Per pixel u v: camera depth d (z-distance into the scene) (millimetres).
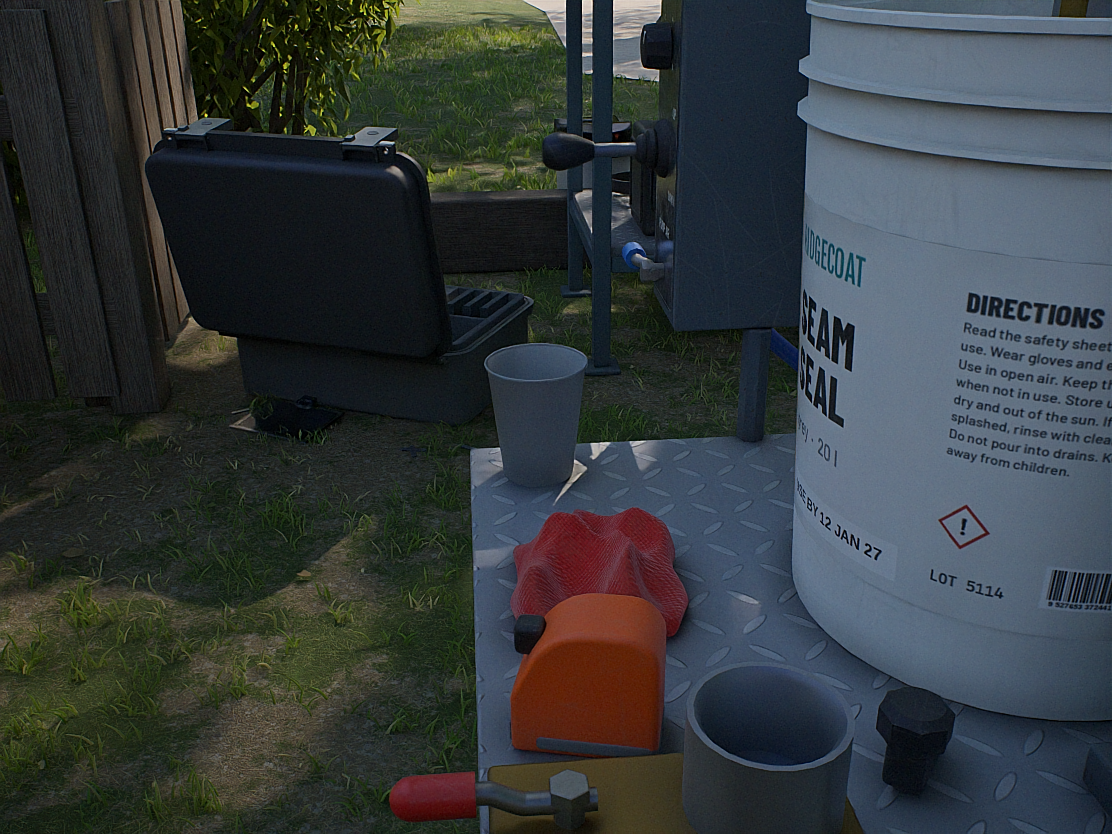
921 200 506
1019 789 541
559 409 812
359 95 6101
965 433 532
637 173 2209
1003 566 551
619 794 479
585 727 554
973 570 560
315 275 1794
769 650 647
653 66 829
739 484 843
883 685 616
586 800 456
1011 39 453
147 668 1313
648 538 709
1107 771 521
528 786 484
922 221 509
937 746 514
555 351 861
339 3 3712
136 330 1984
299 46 3558
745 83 794
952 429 536
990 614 566
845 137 541
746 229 839
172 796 1132
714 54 783
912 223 514
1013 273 490
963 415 530
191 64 3168
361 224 1699
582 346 2323
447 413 1958
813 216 592
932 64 481
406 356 1828
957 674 591
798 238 846
